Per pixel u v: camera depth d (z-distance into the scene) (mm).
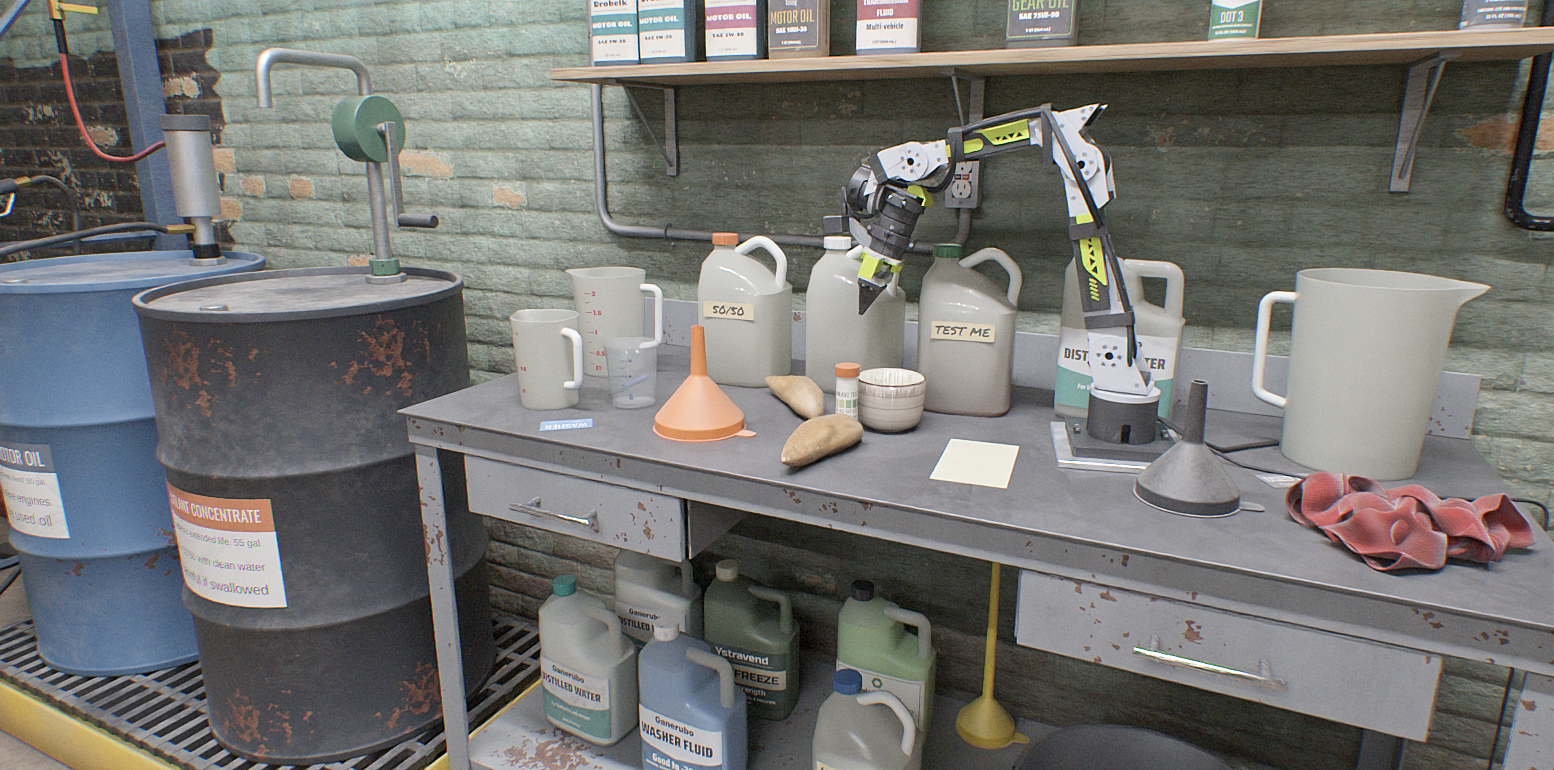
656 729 1512
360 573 1646
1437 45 1078
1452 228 1306
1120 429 1217
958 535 1067
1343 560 939
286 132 2380
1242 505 1074
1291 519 1042
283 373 1516
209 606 1646
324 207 2377
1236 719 1603
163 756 1740
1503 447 1338
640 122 1885
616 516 1306
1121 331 1206
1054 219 1554
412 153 2196
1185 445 1078
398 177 1853
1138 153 1473
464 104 2085
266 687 1654
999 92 1547
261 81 1610
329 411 1559
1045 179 1545
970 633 1809
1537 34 1035
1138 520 1038
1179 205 1461
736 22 1573
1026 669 1766
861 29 1476
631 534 1301
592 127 1914
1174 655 947
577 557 2249
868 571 1878
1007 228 1593
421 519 1714
